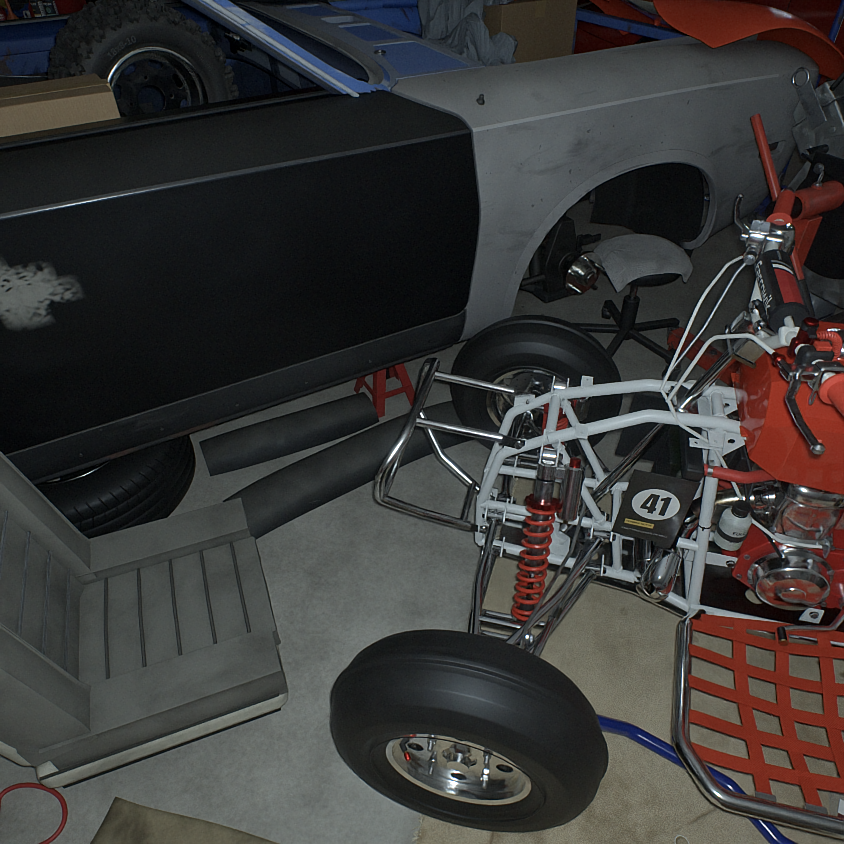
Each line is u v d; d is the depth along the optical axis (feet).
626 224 8.670
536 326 6.147
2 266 4.243
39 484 6.045
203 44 5.676
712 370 4.066
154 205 4.482
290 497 6.607
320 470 6.836
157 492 6.366
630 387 4.488
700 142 6.568
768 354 3.918
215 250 4.843
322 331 5.798
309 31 6.867
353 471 6.912
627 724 4.869
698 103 6.331
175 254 4.721
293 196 4.906
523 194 5.884
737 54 6.588
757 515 4.708
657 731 4.973
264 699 4.710
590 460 5.048
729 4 6.581
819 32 6.518
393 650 3.782
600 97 5.825
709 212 7.374
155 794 4.722
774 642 4.571
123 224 4.453
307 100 5.100
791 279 3.575
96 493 5.923
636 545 5.086
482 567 4.626
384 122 5.076
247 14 4.659
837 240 6.736
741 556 4.705
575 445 6.659
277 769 4.836
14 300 4.379
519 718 3.458
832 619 4.951
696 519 4.758
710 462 4.133
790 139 7.295
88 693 4.447
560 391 4.748
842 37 12.925
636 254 7.689
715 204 7.207
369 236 5.390
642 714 5.072
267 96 5.191
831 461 3.723
